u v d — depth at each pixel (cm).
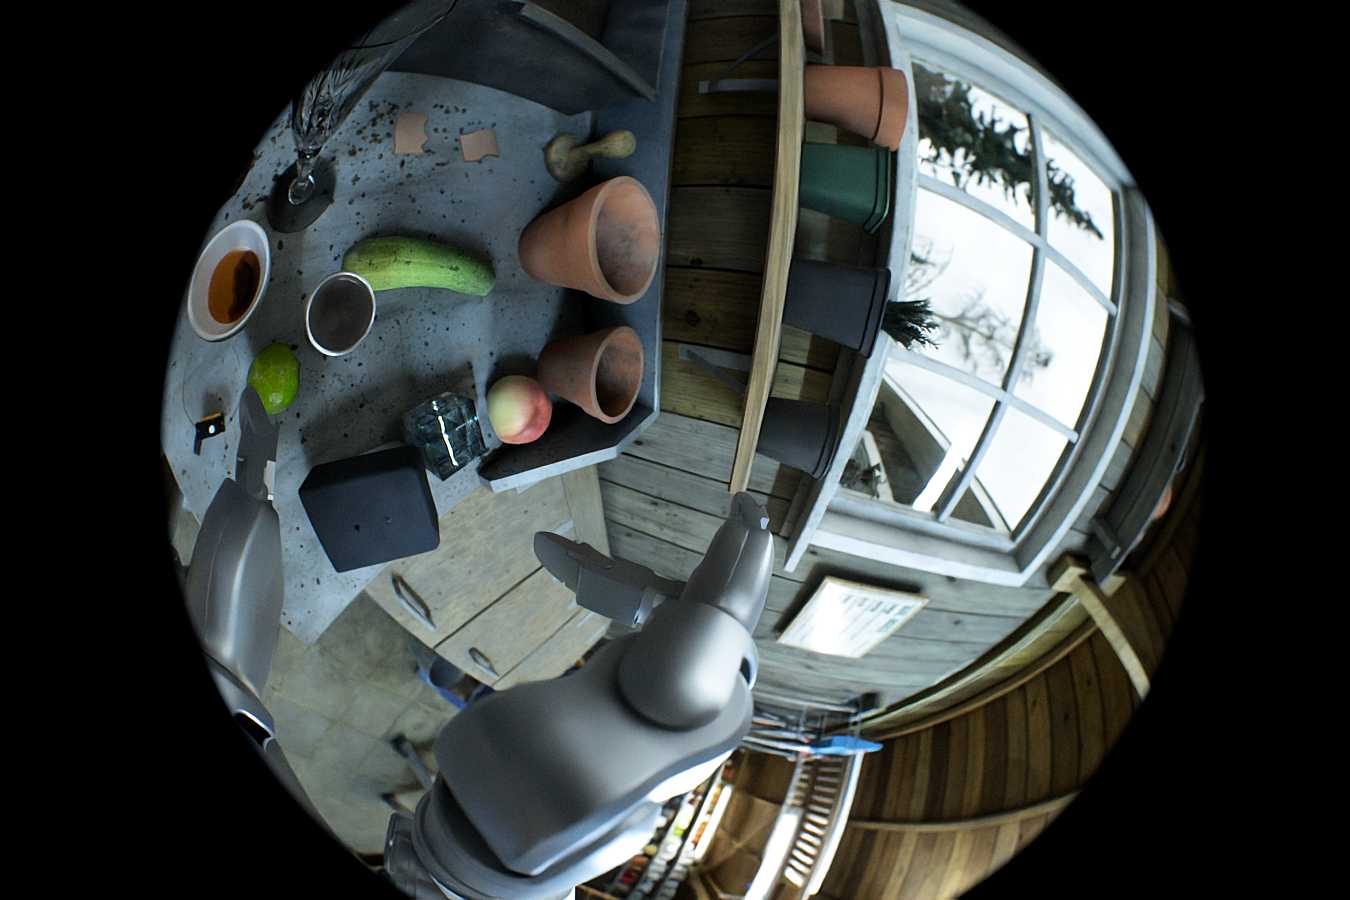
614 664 7.7
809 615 63.4
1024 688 42.1
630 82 14.7
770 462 50.5
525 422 30.3
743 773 262.8
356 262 9.5
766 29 11.4
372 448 17.8
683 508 64.0
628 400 42.7
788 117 12.9
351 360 13.9
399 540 16.4
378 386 17.3
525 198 24.5
